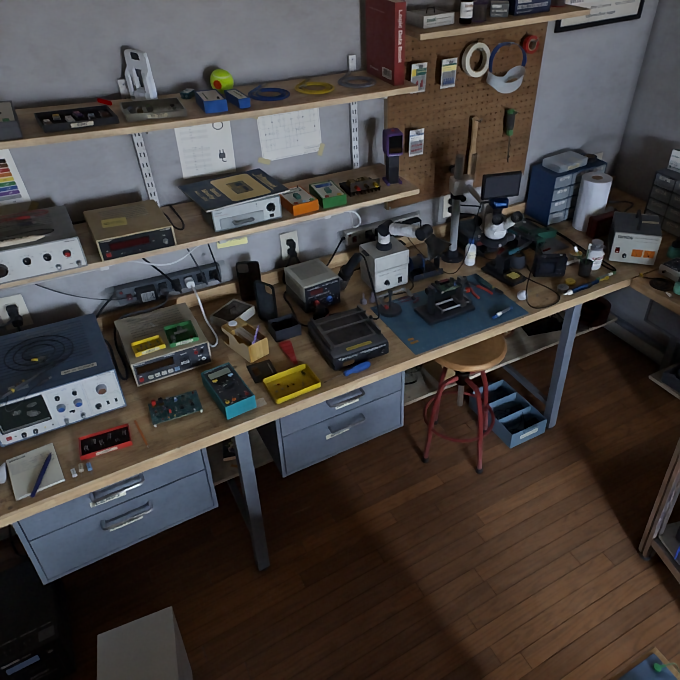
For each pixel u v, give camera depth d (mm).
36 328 1903
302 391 1875
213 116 1724
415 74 2192
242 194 1914
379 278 2311
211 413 1818
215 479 2395
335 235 2451
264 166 2151
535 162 2821
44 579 1757
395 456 2697
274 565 2281
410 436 2794
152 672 1655
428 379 2873
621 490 2575
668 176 2679
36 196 1851
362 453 2709
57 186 1864
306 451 2044
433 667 2008
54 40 1691
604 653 2057
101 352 1812
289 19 1956
